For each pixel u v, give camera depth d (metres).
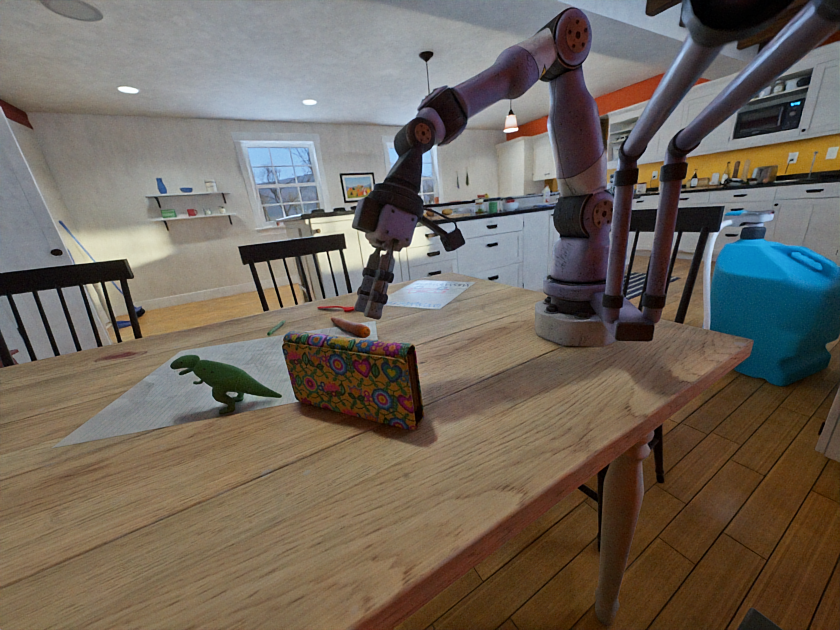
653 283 0.357
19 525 0.284
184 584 0.224
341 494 0.284
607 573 0.693
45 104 3.308
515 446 0.319
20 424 0.447
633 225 1.020
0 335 0.972
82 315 2.771
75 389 0.537
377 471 0.305
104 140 3.785
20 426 0.442
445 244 0.419
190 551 0.246
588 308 0.514
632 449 0.571
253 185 4.670
